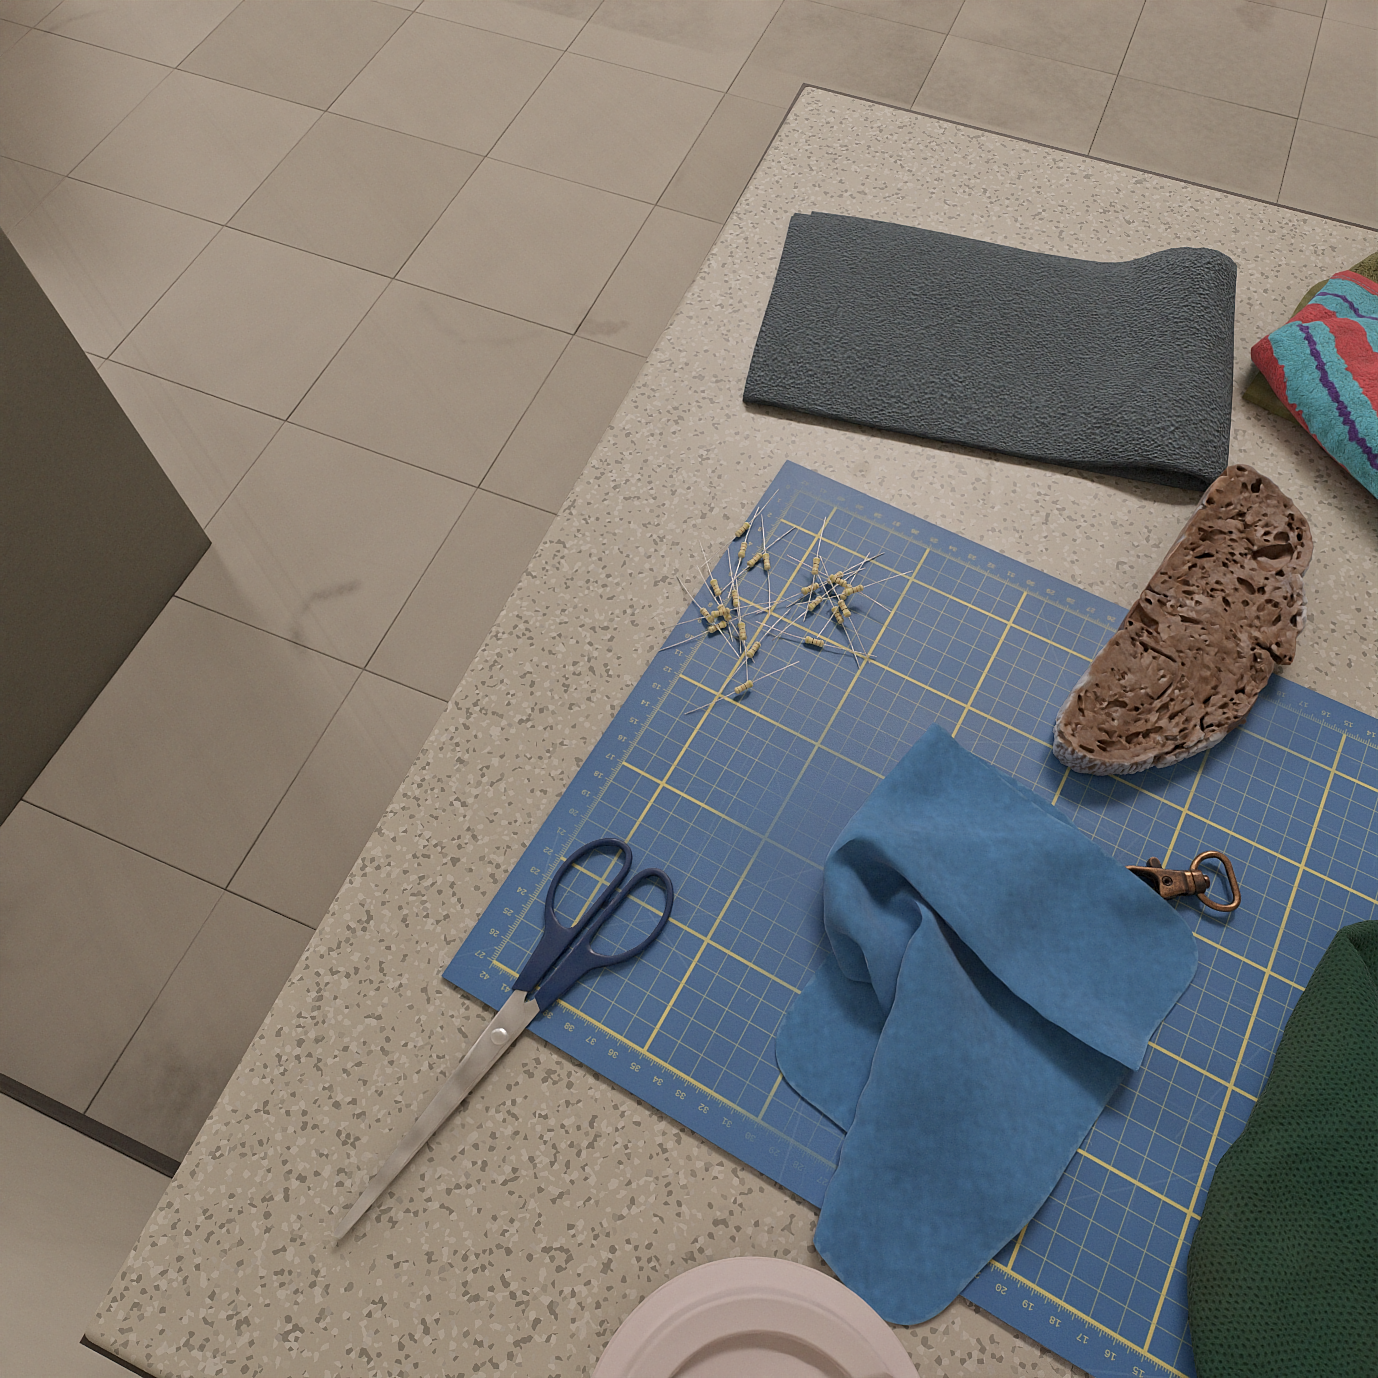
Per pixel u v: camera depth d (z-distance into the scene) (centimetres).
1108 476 54.6
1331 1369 35.0
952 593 51.2
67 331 109.3
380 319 161.2
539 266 166.2
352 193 173.9
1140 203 63.9
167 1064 112.6
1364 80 186.4
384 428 151.6
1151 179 64.8
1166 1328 37.4
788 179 64.9
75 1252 58.0
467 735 48.1
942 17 195.0
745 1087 41.1
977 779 46.5
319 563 141.3
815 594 51.1
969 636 50.1
